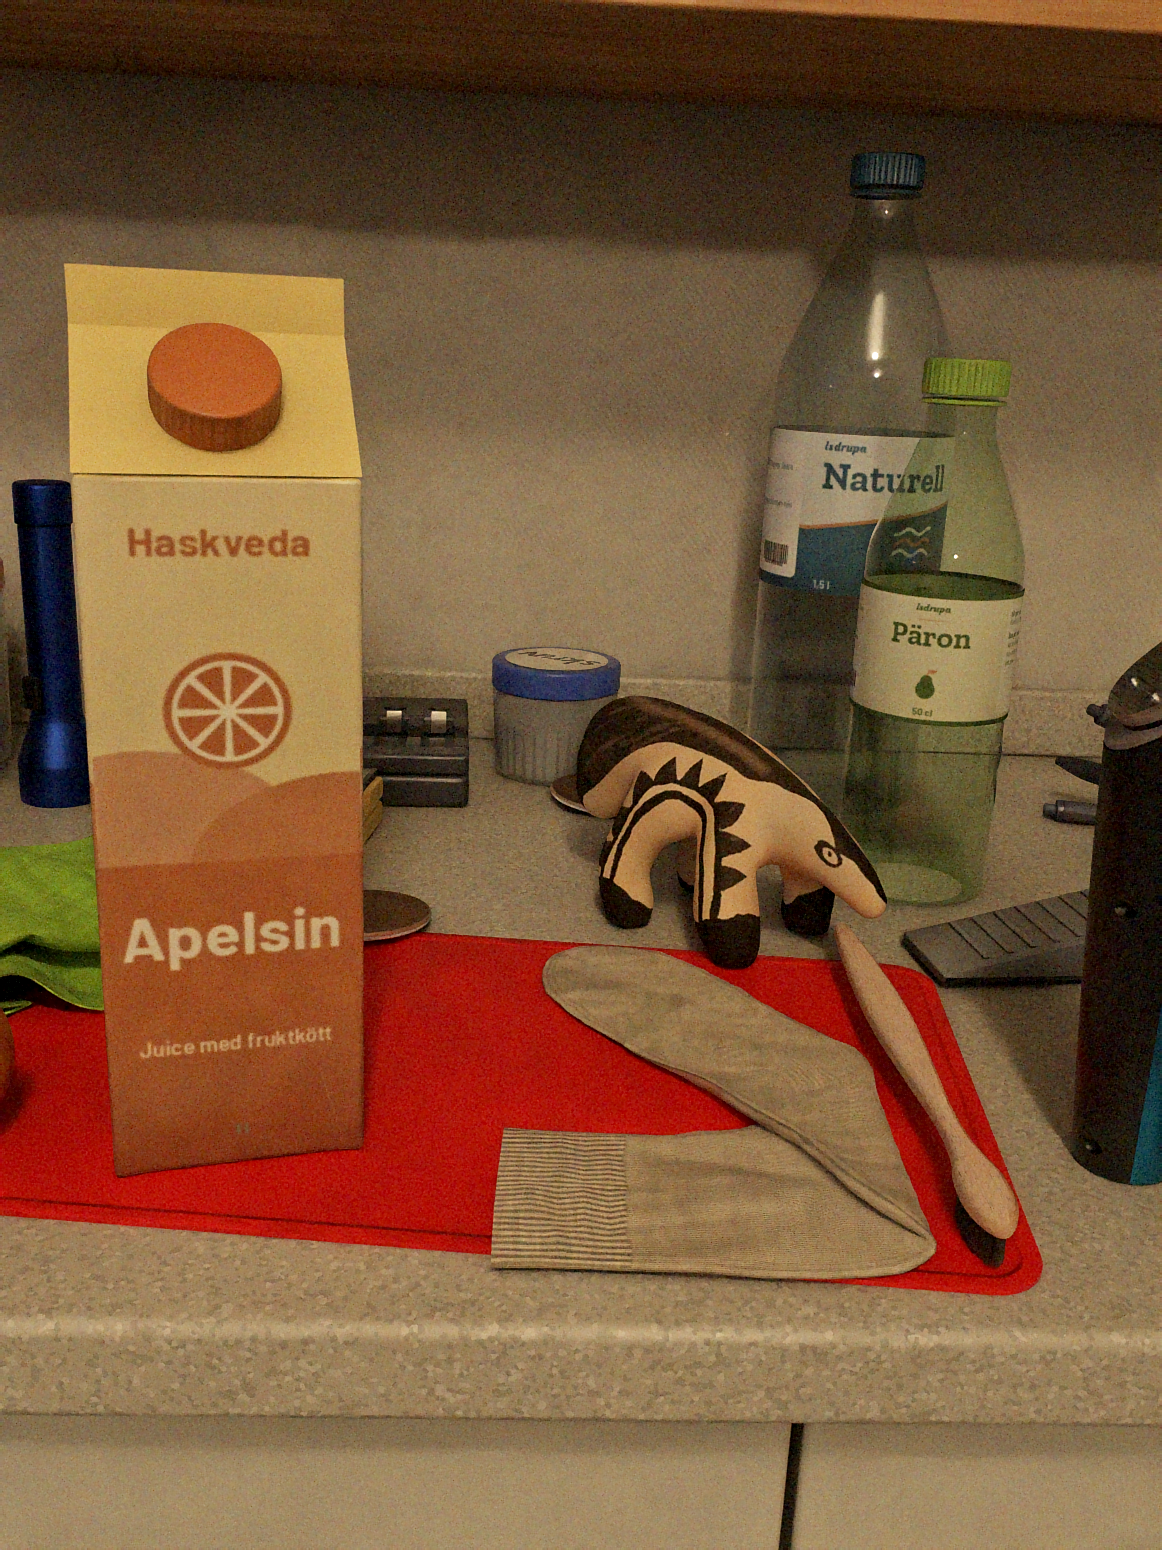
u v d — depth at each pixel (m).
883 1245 0.362
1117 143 0.754
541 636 0.822
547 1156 0.395
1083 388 0.791
